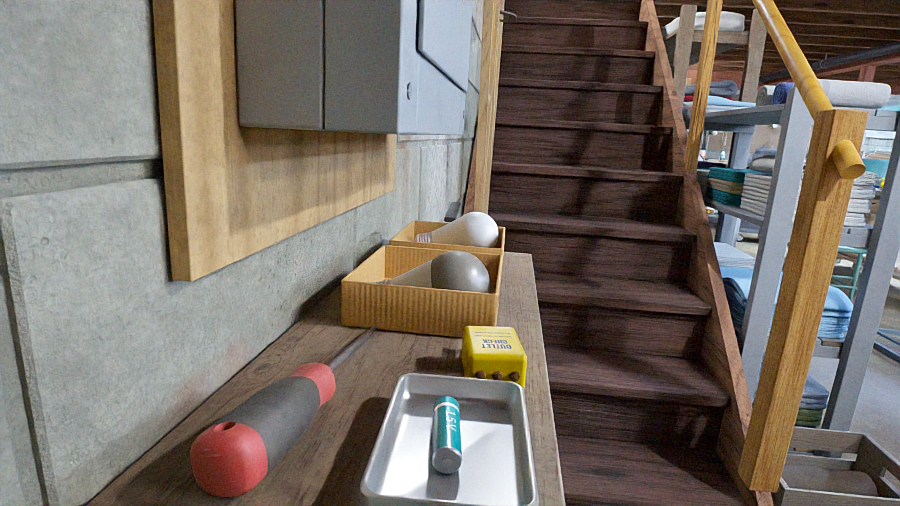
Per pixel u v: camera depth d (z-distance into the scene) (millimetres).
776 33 1299
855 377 1507
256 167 316
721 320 1520
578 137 2207
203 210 264
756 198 1627
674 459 1418
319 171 421
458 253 425
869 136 6510
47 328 192
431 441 265
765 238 1452
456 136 1506
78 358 208
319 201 427
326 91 277
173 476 231
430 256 538
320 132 416
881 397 2232
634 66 2539
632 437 1489
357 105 277
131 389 241
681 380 1488
